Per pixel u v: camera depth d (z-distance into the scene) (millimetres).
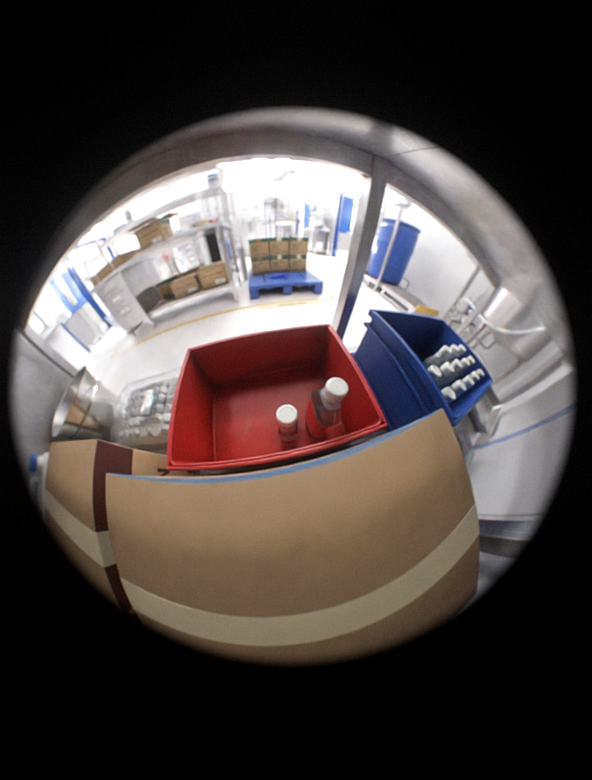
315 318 1041
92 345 1239
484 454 234
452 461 74
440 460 77
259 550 52
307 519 65
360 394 266
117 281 484
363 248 199
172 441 185
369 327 352
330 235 2708
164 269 1507
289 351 403
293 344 382
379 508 66
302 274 1342
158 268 2284
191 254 2362
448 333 374
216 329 976
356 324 1025
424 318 362
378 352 351
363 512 65
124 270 482
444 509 52
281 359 425
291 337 357
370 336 367
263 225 2407
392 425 337
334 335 324
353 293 307
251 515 66
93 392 196
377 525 59
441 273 922
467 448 240
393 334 273
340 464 85
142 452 146
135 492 58
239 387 432
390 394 334
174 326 1063
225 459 317
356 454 88
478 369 248
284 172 2043
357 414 289
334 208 1989
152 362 809
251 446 339
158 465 171
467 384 220
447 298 1013
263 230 2627
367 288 1611
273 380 448
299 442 348
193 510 62
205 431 312
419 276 1274
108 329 1477
